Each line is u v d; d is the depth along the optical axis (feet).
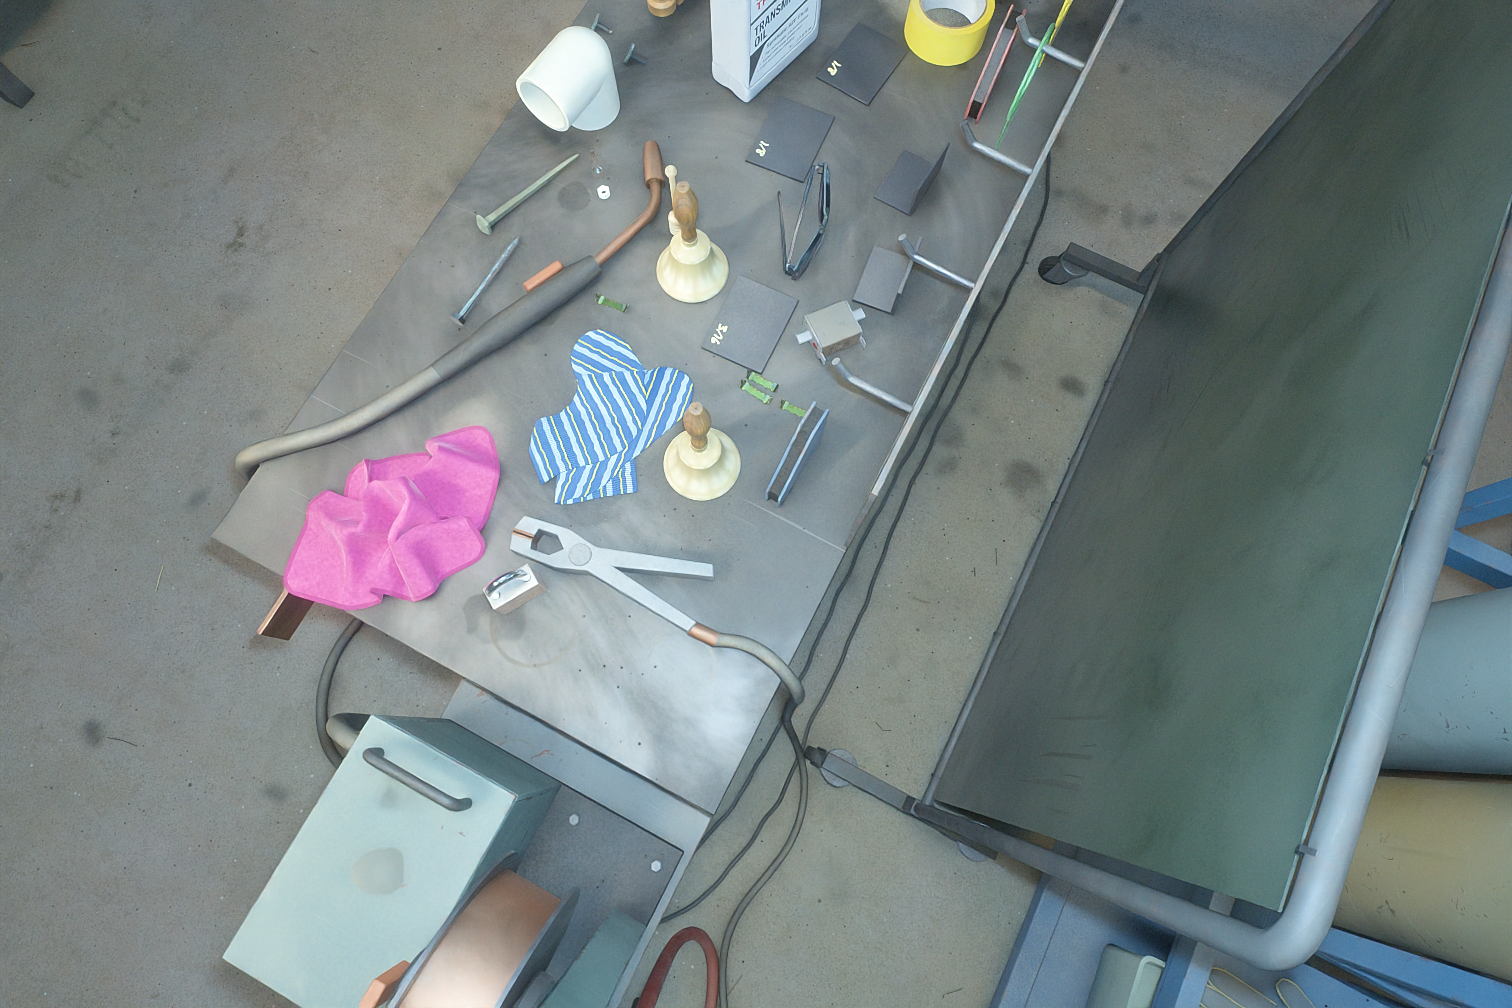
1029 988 4.646
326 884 2.367
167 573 5.765
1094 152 6.696
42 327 6.230
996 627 5.716
